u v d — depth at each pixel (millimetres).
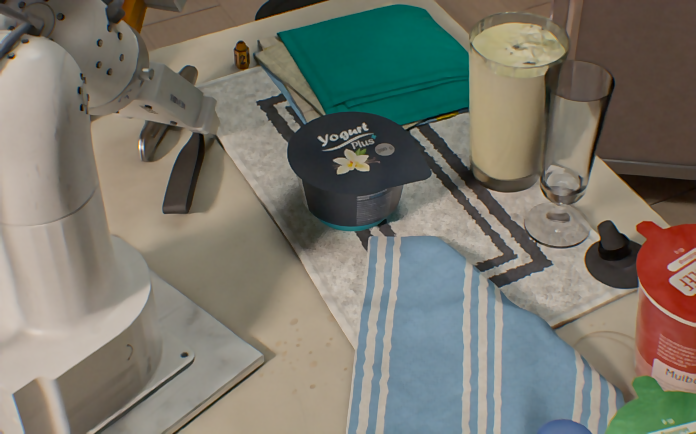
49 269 750
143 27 2503
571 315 905
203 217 998
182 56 1174
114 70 867
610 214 997
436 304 900
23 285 760
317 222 985
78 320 787
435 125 1081
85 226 747
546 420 823
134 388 831
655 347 811
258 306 921
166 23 2514
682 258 808
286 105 1106
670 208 2067
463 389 852
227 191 1022
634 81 1907
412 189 1015
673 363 807
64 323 784
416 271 935
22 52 674
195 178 1019
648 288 787
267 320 910
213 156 1058
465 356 868
